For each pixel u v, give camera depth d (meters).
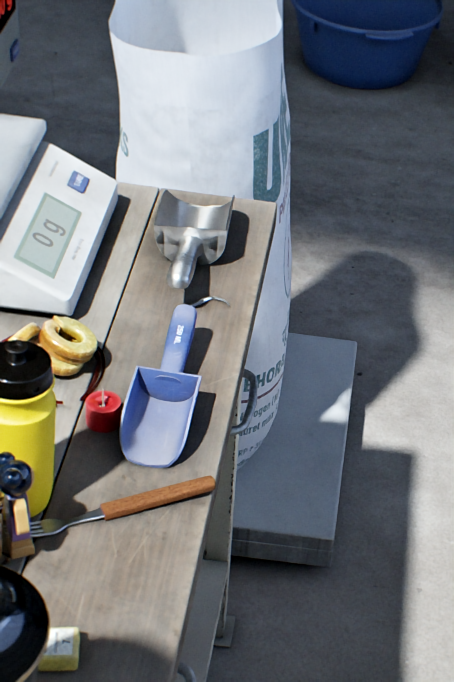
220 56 1.979
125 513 1.405
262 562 2.551
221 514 2.204
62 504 1.413
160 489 1.424
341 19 4.280
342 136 3.830
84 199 1.761
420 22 4.198
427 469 2.801
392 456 2.820
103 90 3.874
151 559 1.368
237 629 2.422
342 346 2.907
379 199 3.594
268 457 2.612
